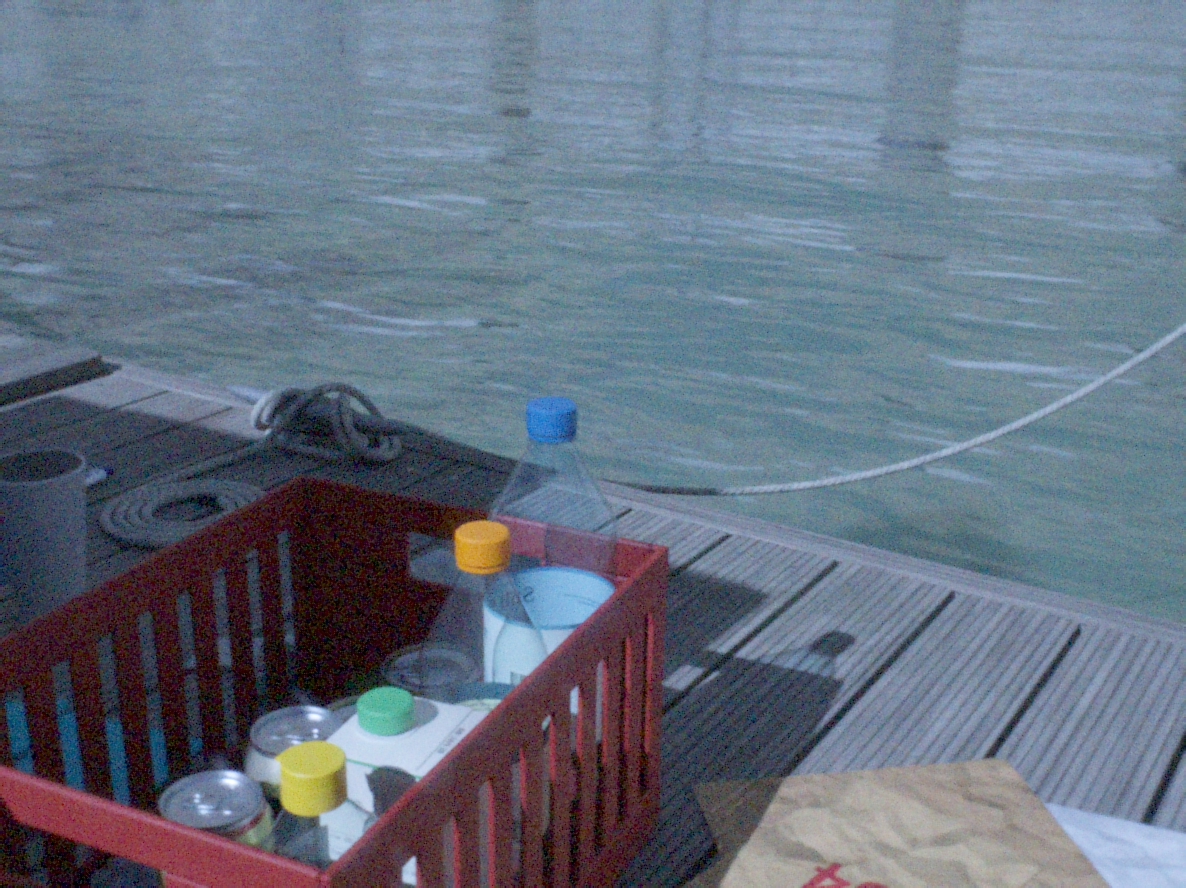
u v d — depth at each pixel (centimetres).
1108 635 133.3
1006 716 119.3
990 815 105.3
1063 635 133.3
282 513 105.8
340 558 108.4
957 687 123.7
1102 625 135.7
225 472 169.1
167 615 95.7
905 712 119.6
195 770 110.1
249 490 161.3
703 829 103.5
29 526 126.8
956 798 107.3
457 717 79.3
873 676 126.2
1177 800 108.0
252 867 64.3
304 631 111.2
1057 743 115.3
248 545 102.6
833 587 142.1
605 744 91.7
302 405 174.5
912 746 114.6
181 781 80.4
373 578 107.7
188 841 65.5
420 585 106.0
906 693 122.6
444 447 178.3
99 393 196.6
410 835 68.7
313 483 107.3
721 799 106.8
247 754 85.0
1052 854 100.9
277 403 176.1
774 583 142.7
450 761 71.5
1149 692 123.3
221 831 76.7
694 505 161.6
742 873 98.3
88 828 68.3
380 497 105.0
